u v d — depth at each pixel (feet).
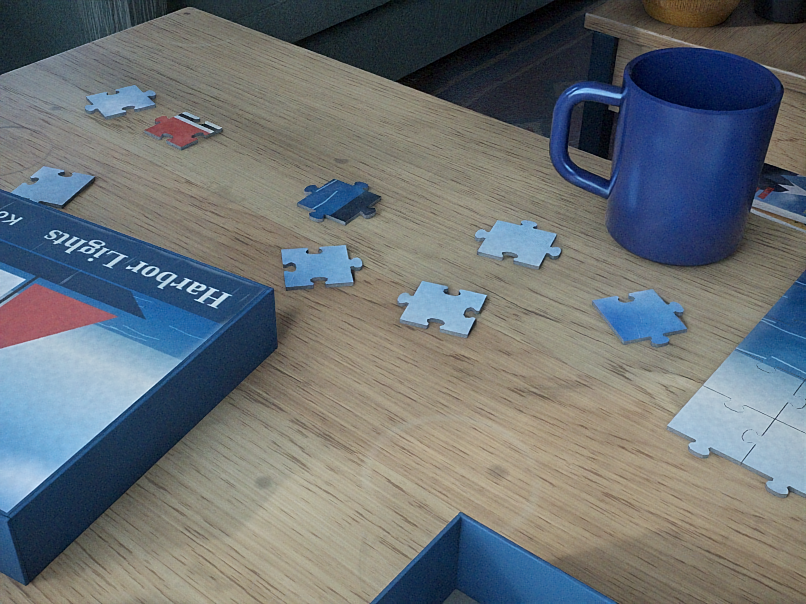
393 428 1.548
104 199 2.042
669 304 1.812
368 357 1.678
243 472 1.470
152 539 1.370
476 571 1.266
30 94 2.400
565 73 8.323
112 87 2.439
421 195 2.084
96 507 1.385
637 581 1.335
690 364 1.683
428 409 1.583
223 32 2.714
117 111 2.324
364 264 1.886
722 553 1.375
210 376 1.535
